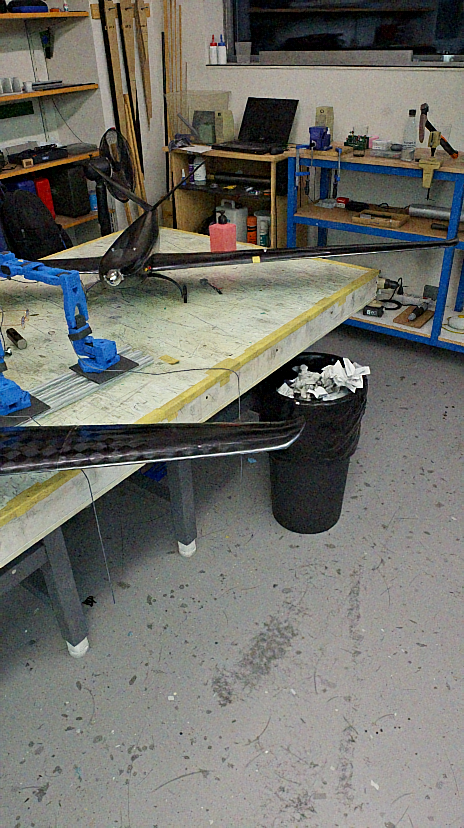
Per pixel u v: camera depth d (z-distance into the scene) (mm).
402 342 3601
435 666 1807
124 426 1239
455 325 3292
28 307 2074
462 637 1888
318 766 1575
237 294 2105
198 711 1715
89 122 3871
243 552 2226
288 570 2145
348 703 1719
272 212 3493
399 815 1469
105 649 1897
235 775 1564
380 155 3082
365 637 1902
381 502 2427
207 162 3994
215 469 2643
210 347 1771
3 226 3079
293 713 1700
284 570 2146
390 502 2425
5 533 1205
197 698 1749
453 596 2023
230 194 3619
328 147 3130
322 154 3125
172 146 3668
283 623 1957
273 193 3430
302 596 2047
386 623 1943
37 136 3963
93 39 3548
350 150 3178
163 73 3955
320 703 1723
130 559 2215
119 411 1495
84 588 2108
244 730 1664
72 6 3524
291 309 1981
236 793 1526
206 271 2306
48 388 1583
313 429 1959
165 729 1674
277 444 1143
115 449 1133
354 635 1909
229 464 2670
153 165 4257
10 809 1510
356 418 2016
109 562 2206
